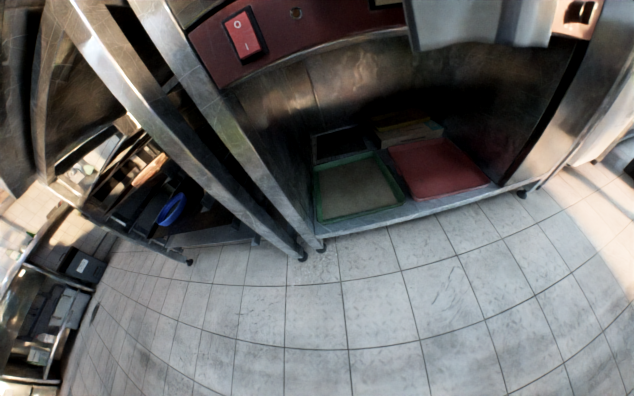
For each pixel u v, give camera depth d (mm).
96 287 899
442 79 408
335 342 345
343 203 466
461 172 386
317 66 569
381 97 674
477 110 317
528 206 338
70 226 929
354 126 780
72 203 245
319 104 708
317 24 100
